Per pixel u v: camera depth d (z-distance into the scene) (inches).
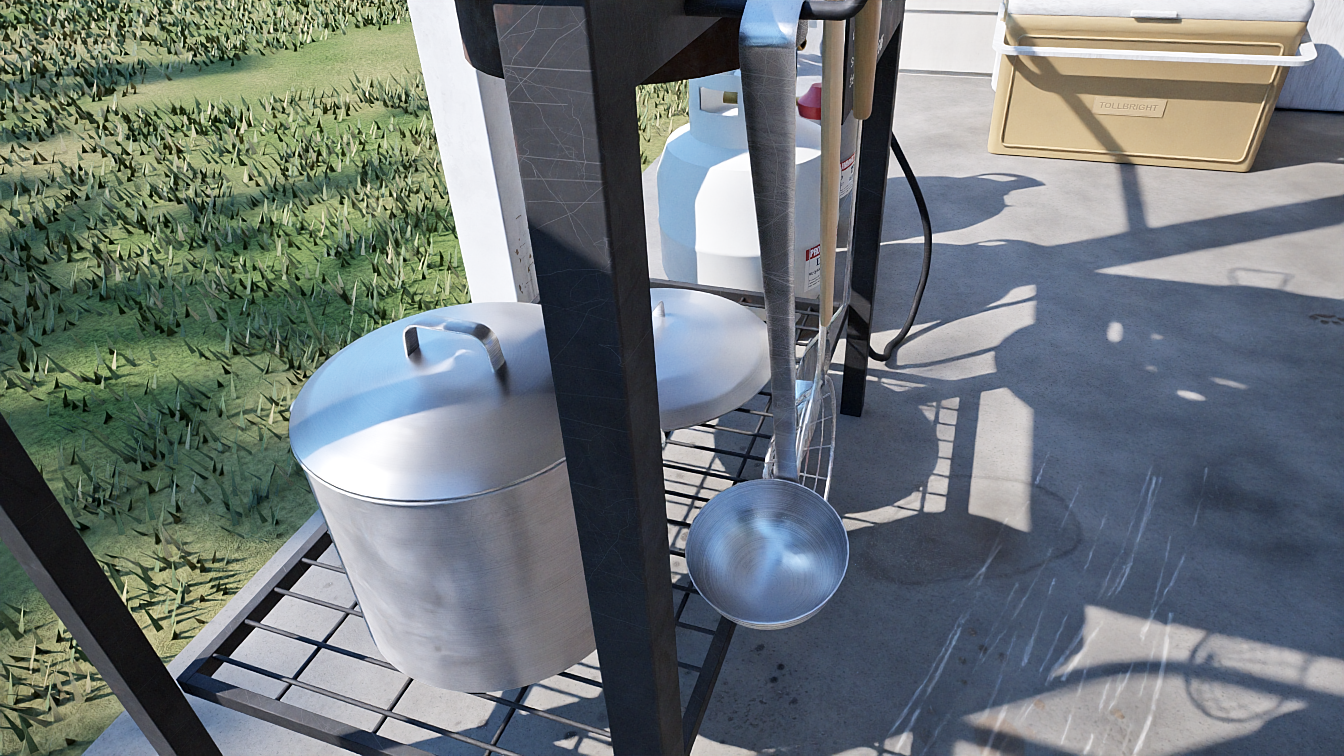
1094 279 63.49
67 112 111.67
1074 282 63.28
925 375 54.70
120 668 27.10
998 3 98.78
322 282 70.15
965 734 34.51
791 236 14.47
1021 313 60.16
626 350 12.31
